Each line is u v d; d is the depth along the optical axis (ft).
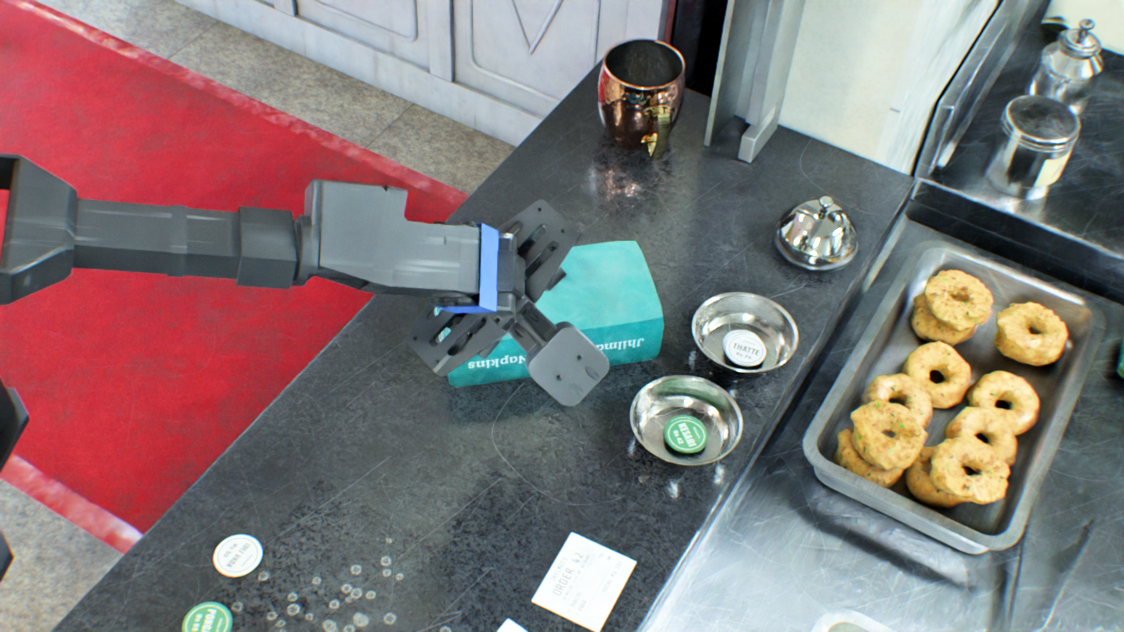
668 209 4.266
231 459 3.531
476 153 9.470
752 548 3.968
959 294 4.515
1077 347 4.489
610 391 3.740
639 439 3.507
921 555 3.973
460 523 3.420
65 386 7.867
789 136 4.541
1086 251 5.053
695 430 3.624
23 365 7.964
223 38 10.290
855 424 4.078
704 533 3.486
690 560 3.823
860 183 4.388
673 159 4.436
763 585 3.882
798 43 4.325
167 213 2.538
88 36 10.218
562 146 4.460
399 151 9.454
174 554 3.325
